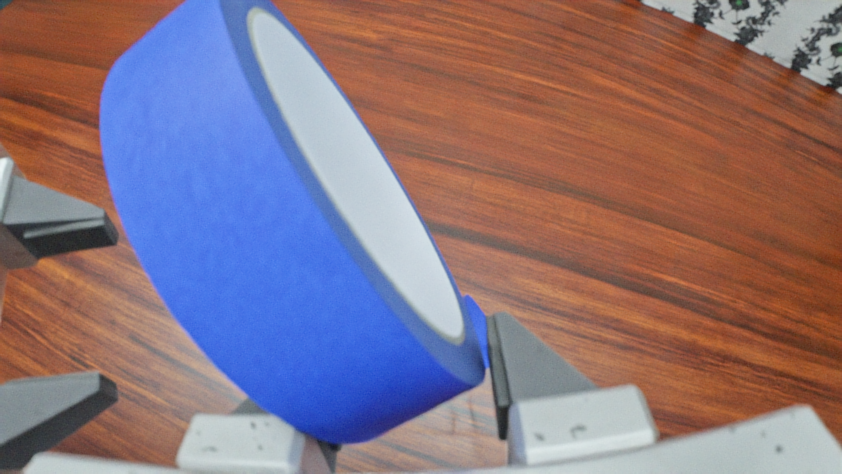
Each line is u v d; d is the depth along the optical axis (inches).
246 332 2.25
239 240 2.12
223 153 2.09
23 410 3.00
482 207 17.22
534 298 15.79
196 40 2.25
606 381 14.62
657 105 20.20
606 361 14.92
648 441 2.43
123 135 2.23
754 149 19.60
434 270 5.05
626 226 17.22
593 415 2.61
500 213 17.15
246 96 2.08
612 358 14.97
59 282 14.90
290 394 2.46
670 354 15.09
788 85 22.22
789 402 14.31
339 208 2.45
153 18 21.43
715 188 18.34
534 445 2.50
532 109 19.46
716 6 22.05
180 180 2.12
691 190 18.19
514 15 22.25
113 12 21.77
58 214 3.95
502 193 17.53
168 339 14.40
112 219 16.19
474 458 13.43
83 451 12.42
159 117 2.17
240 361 2.31
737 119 20.38
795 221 17.94
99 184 16.84
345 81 19.60
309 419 2.62
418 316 2.78
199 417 2.87
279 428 2.77
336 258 2.16
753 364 14.97
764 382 14.66
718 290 16.24
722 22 22.73
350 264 2.17
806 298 16.26
